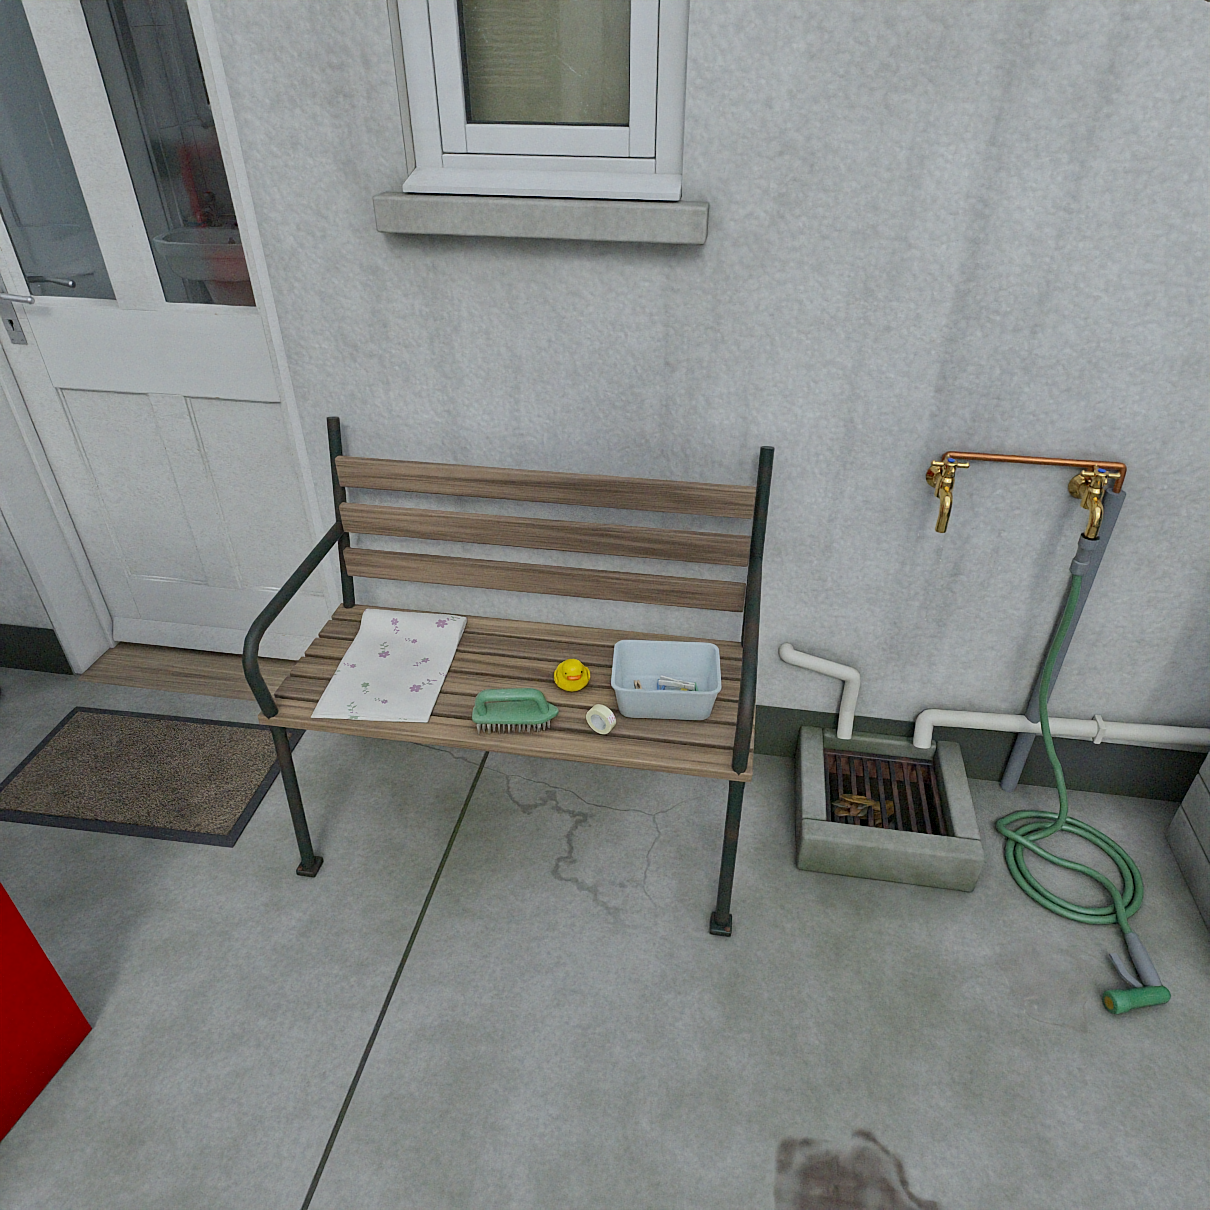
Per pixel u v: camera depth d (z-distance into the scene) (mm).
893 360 1628
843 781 2152
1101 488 1651
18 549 2263
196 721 2329
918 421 1685
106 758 2208
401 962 1757
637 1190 1415
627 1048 1607
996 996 1692
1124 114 1359
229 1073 1569
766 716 2161
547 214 1524
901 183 1462
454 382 1797
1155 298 1497
